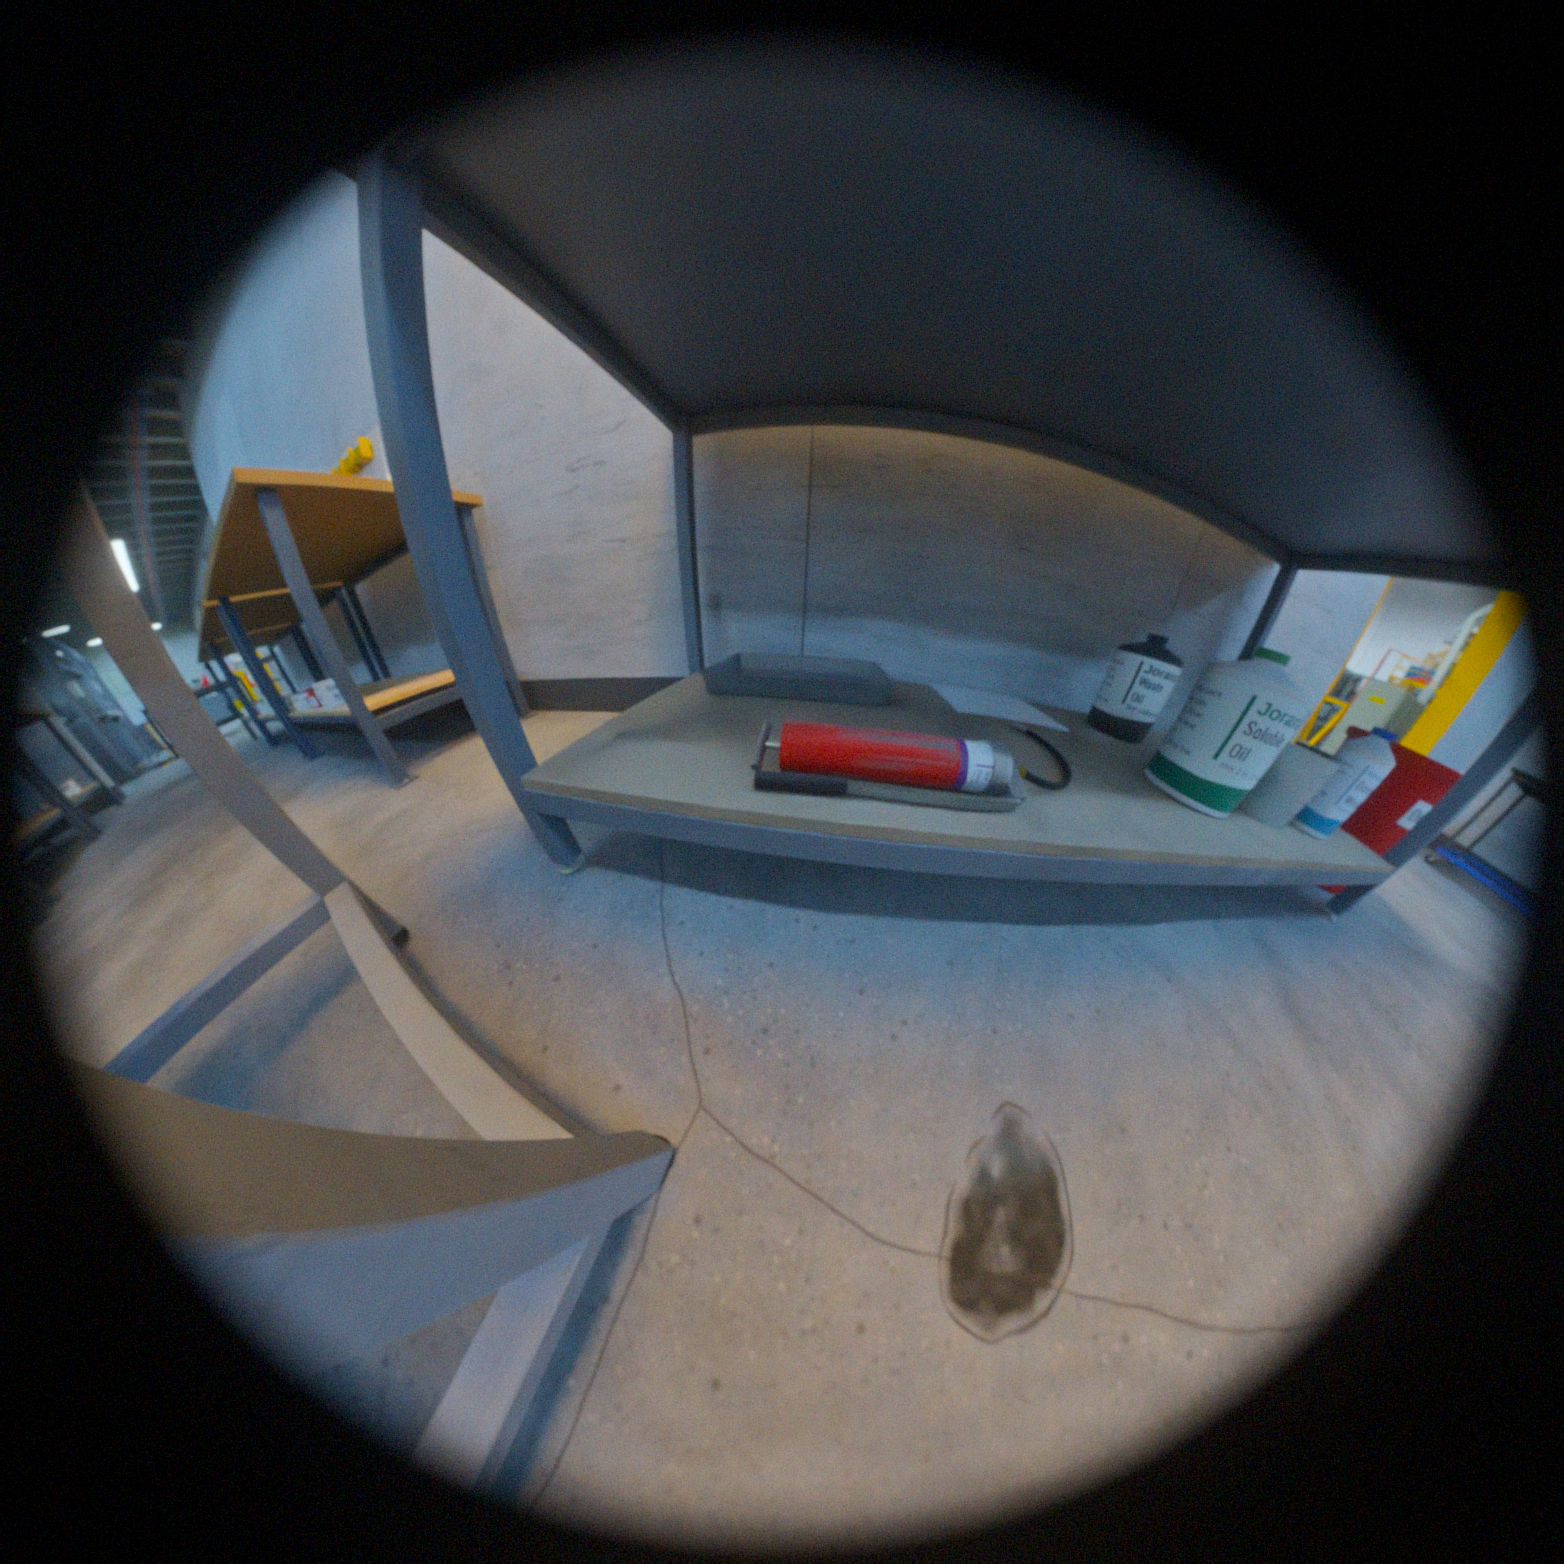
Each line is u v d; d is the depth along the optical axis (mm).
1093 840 241
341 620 961
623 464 591
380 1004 127
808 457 553
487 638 244
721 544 707
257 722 804
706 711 510
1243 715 210
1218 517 315
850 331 242
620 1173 93
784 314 219
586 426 525
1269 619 361
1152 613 551
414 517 143
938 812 281
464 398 434
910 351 263
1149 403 189
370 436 334
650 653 923
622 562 758
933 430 427
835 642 822
